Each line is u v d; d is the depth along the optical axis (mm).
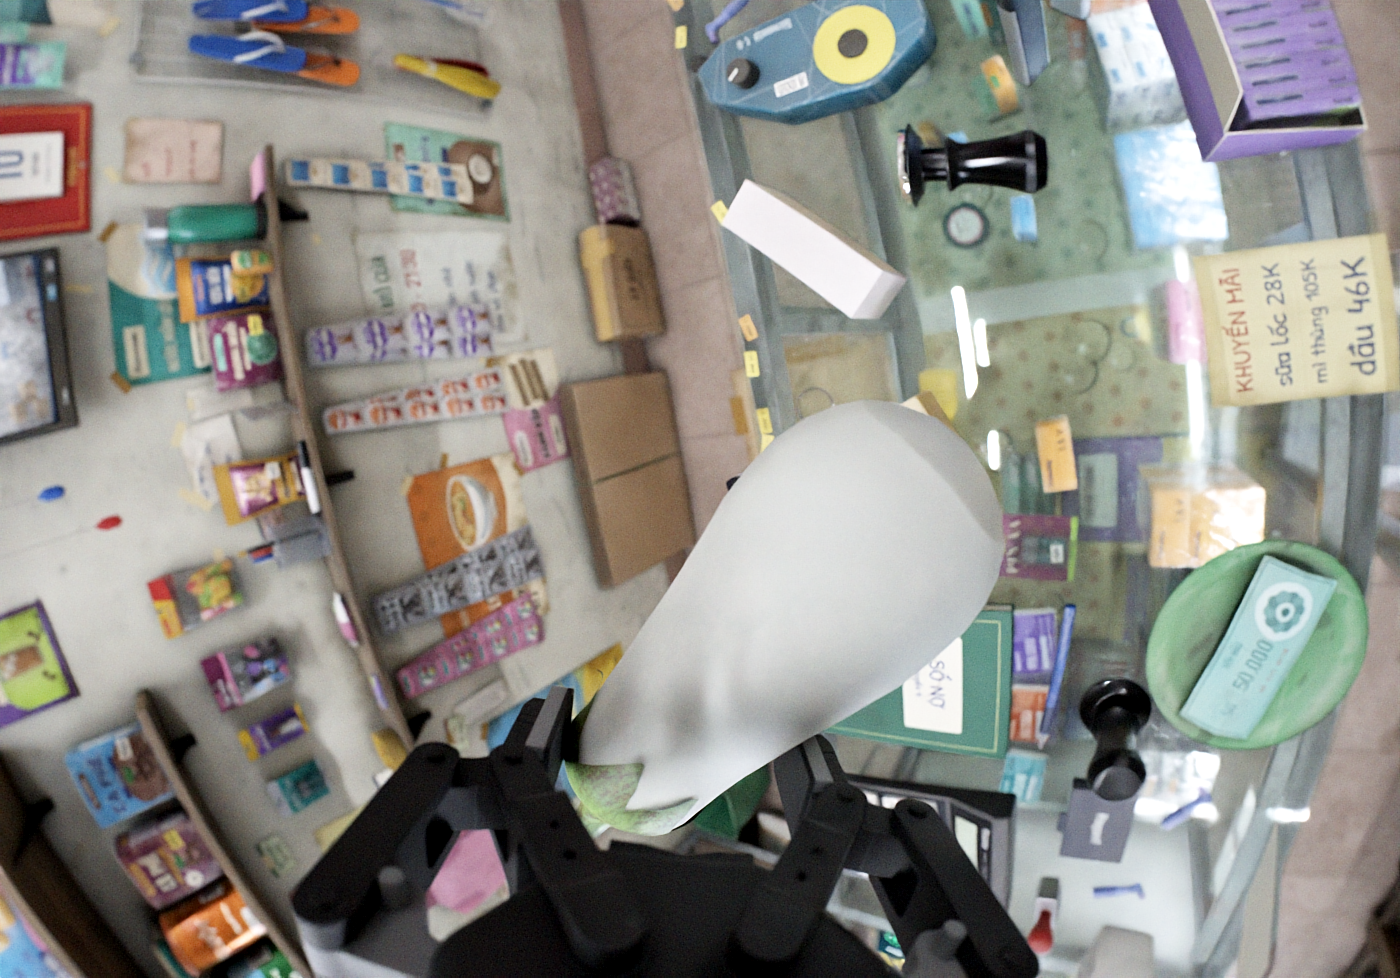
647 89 1444
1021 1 195
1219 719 283
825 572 118
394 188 1045
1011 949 75
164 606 692
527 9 1322
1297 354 228
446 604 1144
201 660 734
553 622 1404
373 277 1034
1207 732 296
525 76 1335
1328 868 752
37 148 469
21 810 434
